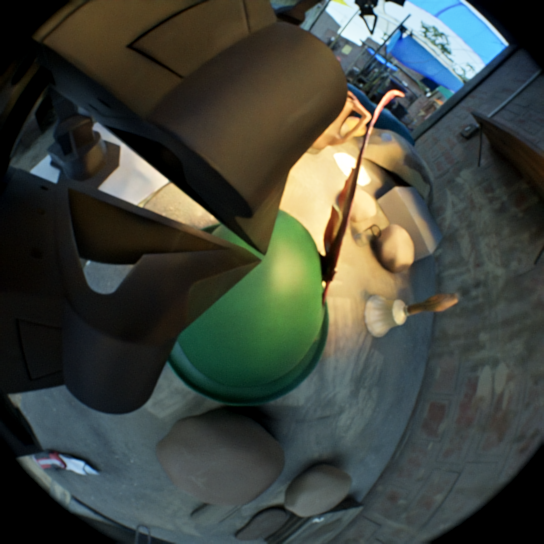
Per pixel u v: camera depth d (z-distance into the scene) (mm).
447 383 256
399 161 513
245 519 81
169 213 239
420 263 460
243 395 187
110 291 174
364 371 265
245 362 143
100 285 170
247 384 177
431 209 704
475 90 468
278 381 210
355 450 198
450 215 558
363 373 262
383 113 1013
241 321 127
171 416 148
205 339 142
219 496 67
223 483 77
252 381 170
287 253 126
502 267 258
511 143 175
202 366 165
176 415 151
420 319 375
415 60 1214
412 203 421
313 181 379
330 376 240
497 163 336
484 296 289
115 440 97
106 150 320
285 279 125
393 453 220
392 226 349
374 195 470
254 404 181
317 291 147
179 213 244
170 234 51
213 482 75
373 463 190
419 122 5339
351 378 251
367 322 295
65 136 179
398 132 1056
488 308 261
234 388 187
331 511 95
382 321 281
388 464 201
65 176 261
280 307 128
